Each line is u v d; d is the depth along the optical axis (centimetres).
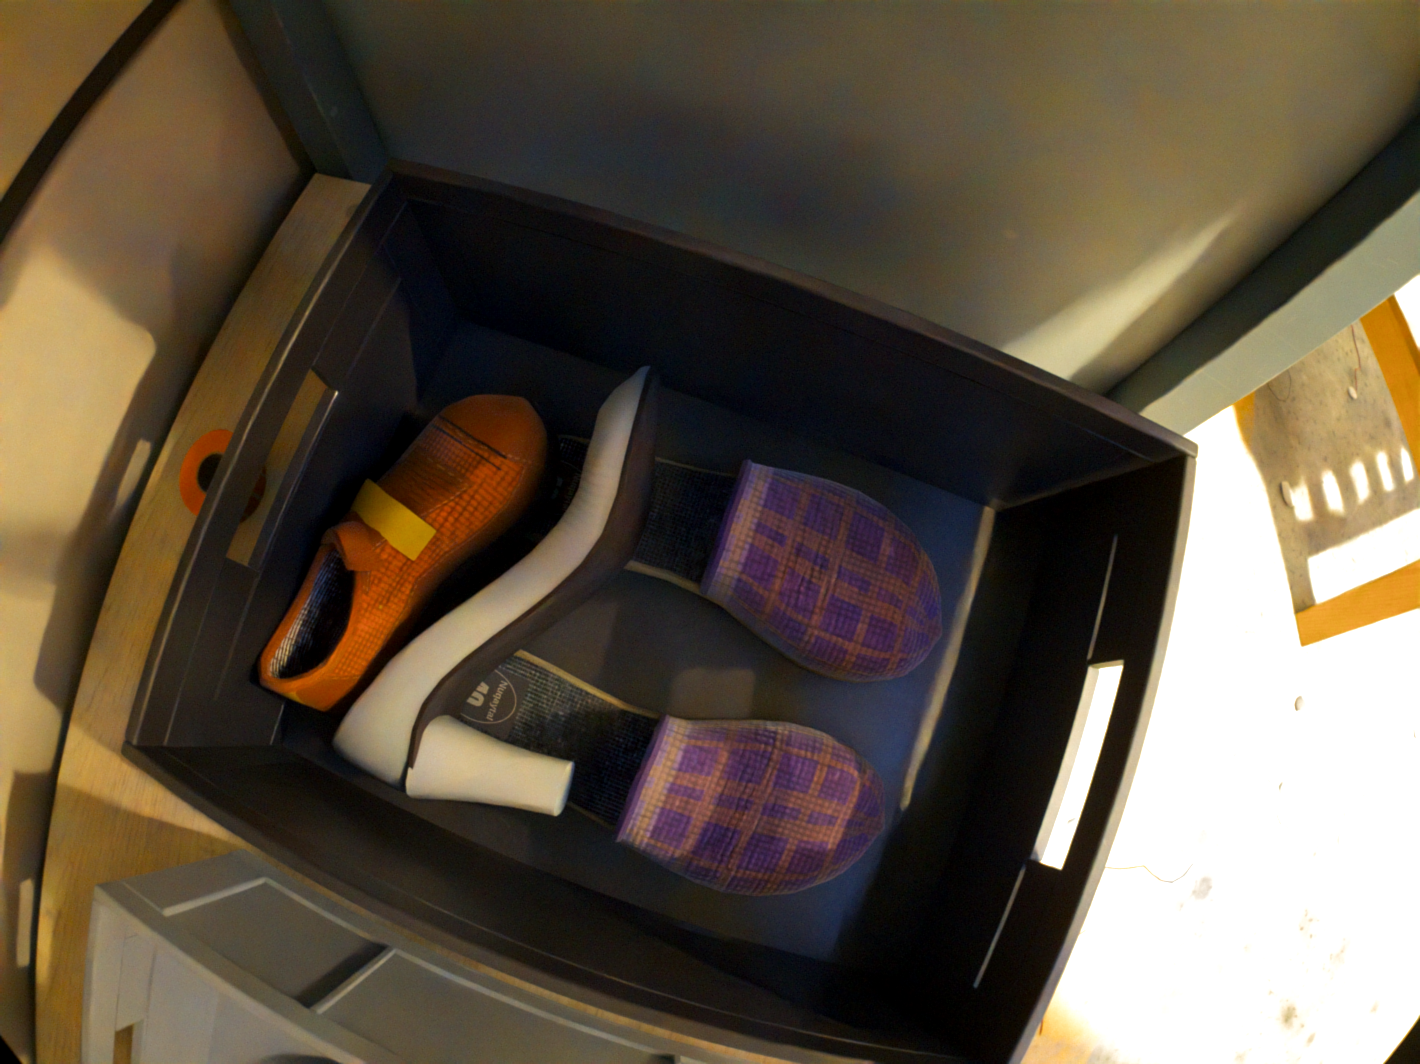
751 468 40.7
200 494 43.3
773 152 43.0
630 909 38.8
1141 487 35.2
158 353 45.5
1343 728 64.2
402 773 36.2
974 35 29.5
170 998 29.9
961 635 44.8
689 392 47.1
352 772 41.1
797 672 43.9
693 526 44.3
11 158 25.2
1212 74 24.7
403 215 35.8
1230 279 35.9
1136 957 58.0
